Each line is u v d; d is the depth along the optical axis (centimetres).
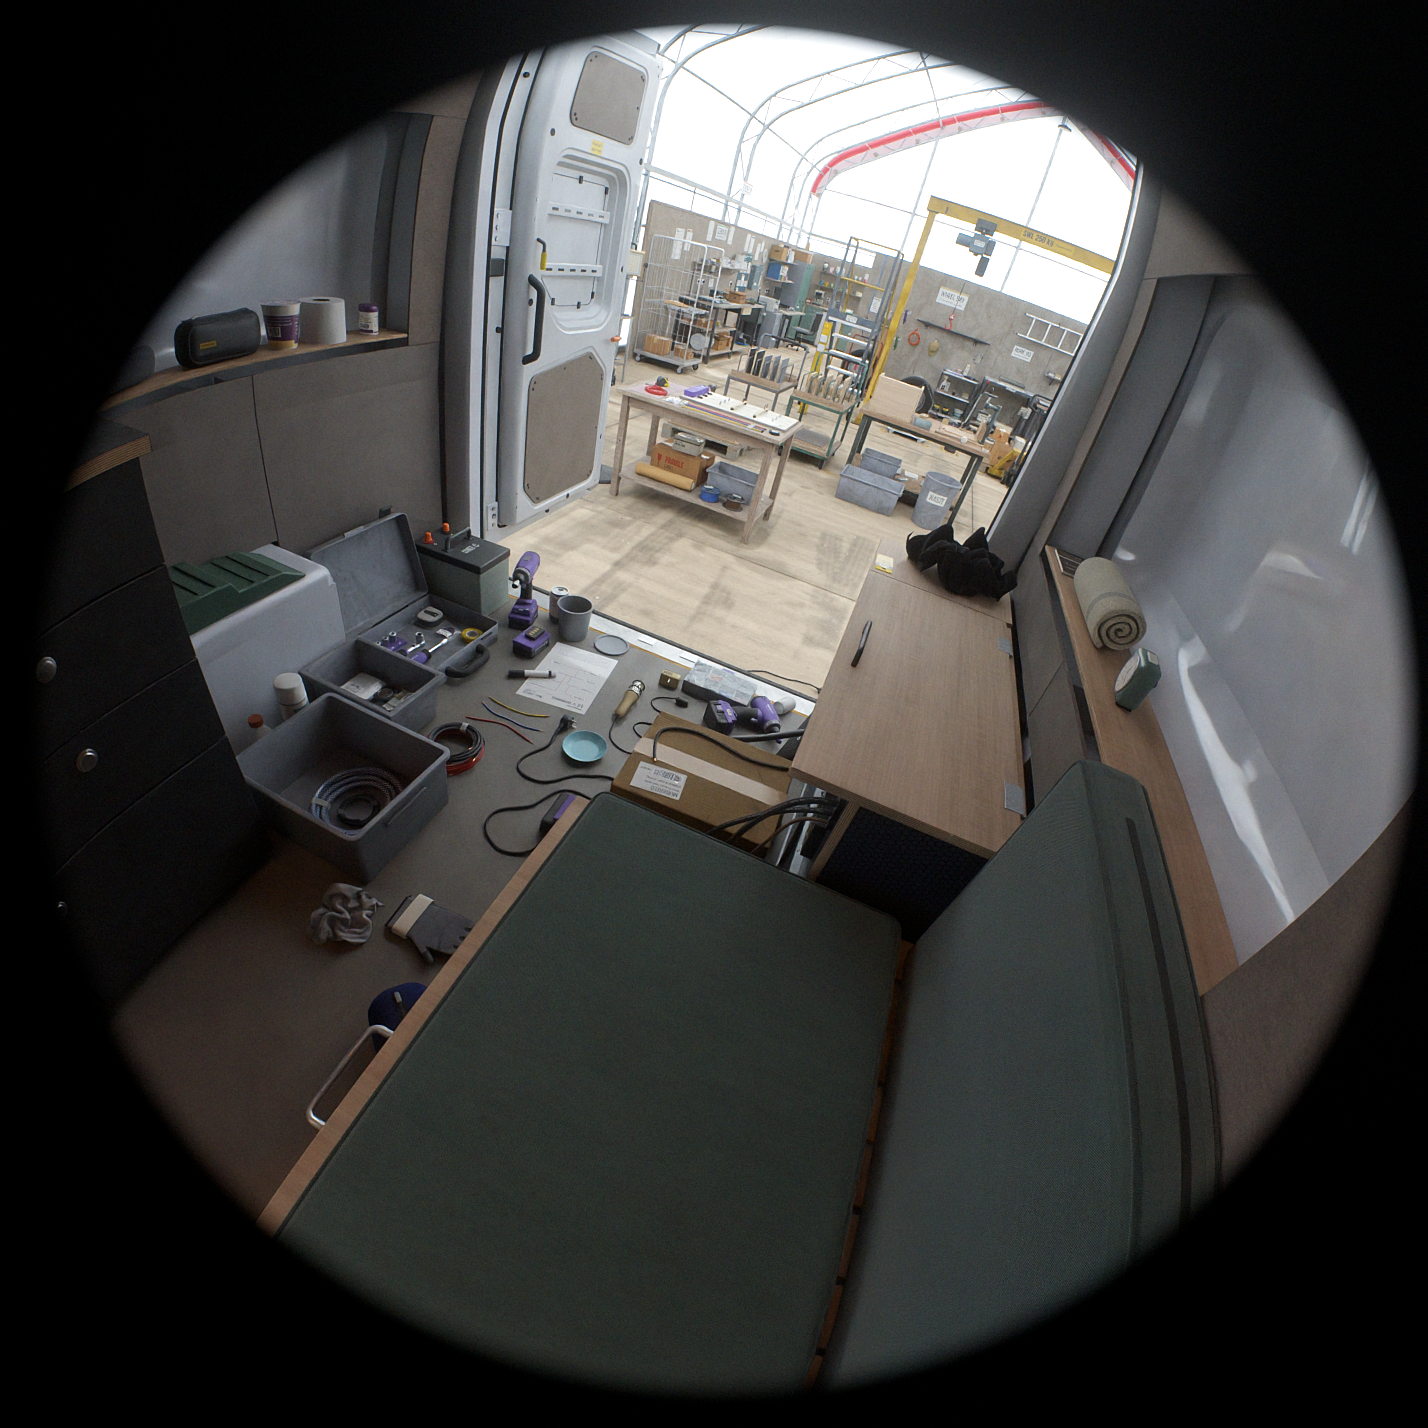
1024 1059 45.0
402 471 174.7
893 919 82.3
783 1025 67.3
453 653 180.3
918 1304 40.0
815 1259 50.0
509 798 145.6
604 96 168.4
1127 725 77.8
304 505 146.5
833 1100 62.0
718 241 926.7
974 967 61.7
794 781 172.8
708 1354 42.2
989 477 795.1
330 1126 54.8
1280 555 77.7
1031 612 124.2
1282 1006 31.3
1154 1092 32.5
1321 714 61.9
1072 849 52.5
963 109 1095.4
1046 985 47.0
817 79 823.9
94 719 70.0
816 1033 67.4
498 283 182.0
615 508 434.7
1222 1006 36.8
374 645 154.9
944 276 941.9
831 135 1112.5
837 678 98.2
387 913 116.7
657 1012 65.3
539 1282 44.2
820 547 466.1
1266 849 63.1
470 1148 51.1
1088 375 121.8
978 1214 40.1
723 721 174.5
